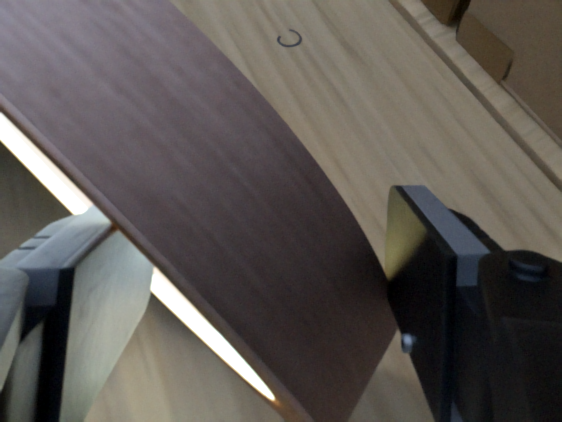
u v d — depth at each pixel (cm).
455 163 23.6
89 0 7.1
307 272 7.5
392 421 16.6
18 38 6.5
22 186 20.1
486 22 26.3
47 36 6.6
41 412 5.2
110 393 16.1
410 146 23.9
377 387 17.2
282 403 8.6
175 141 6.6
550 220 22.3
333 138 23.6
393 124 24.6
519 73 25.6
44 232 7.3
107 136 6.2
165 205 6.3
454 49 28.7
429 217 7.7
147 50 7.0
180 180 6.5
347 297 8.2
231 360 13.3
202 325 14.5
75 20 6.8
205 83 7.1
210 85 7.1
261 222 7.0
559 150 24.9
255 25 27.8
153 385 16.4
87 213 7.1
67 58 6.5
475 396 5.5
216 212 6.7
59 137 6.0
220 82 7.2
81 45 6.7
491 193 22.8
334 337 8.0
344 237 8.1
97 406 15.8
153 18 7.2
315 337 7.6
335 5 29.8
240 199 6.9
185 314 14.9
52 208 19.7
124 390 16.2
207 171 6.7
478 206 22.3
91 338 6.0
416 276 7.5
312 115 24.3
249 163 7.1
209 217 6.6
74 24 6.8
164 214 6.3
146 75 6.8
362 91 25.7
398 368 17.6
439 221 7.6
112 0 7.2
